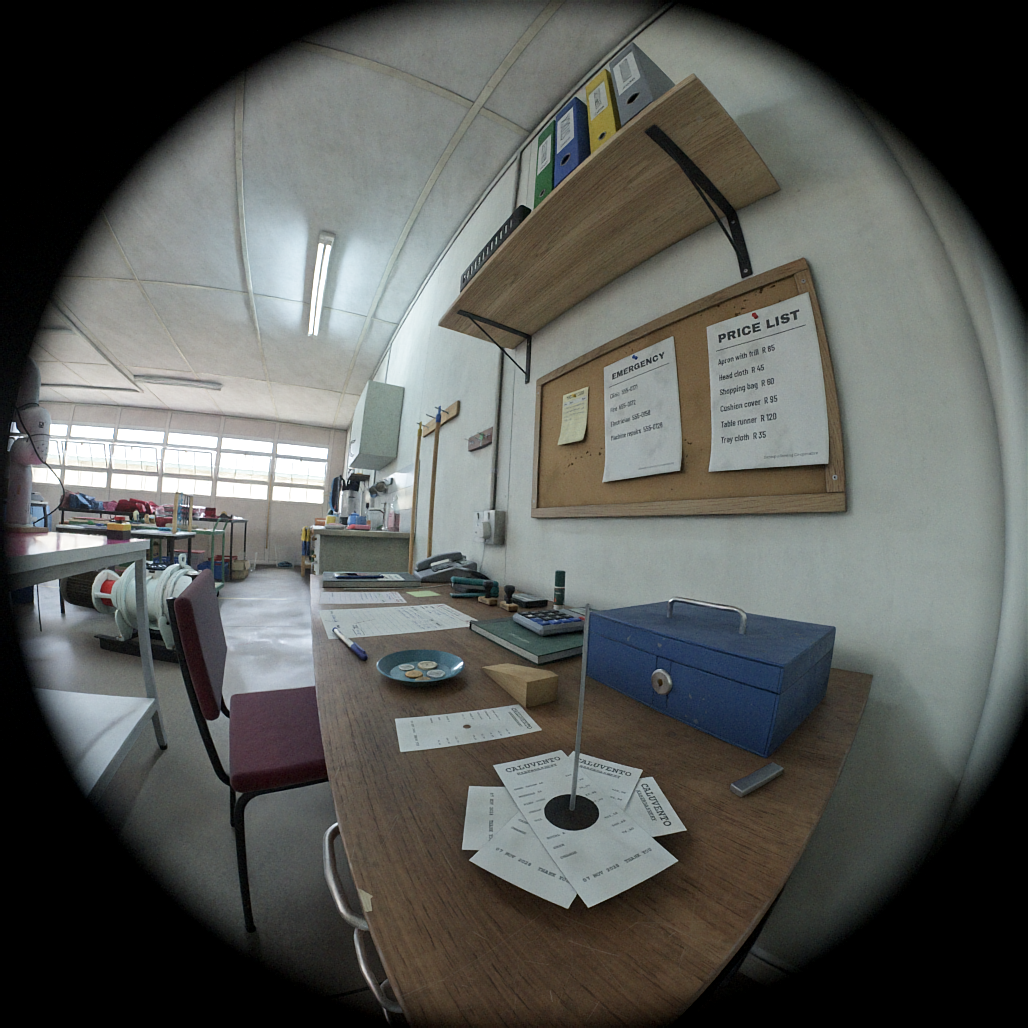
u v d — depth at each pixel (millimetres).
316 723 685
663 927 99
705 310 610
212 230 1562
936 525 310
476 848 146
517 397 1210
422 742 266
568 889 120
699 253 625
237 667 1690
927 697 286
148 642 847
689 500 633
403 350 2961
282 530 6410
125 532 793
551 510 979
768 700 239
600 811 178
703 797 196
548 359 1070
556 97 1067
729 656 277
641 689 359
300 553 6614
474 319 1058
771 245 491
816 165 380
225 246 1758
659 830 158
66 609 1574
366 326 3227
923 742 273
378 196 1662
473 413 1512
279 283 2353
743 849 141
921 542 326
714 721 278
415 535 2112
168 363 3285
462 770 234
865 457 396
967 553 271
